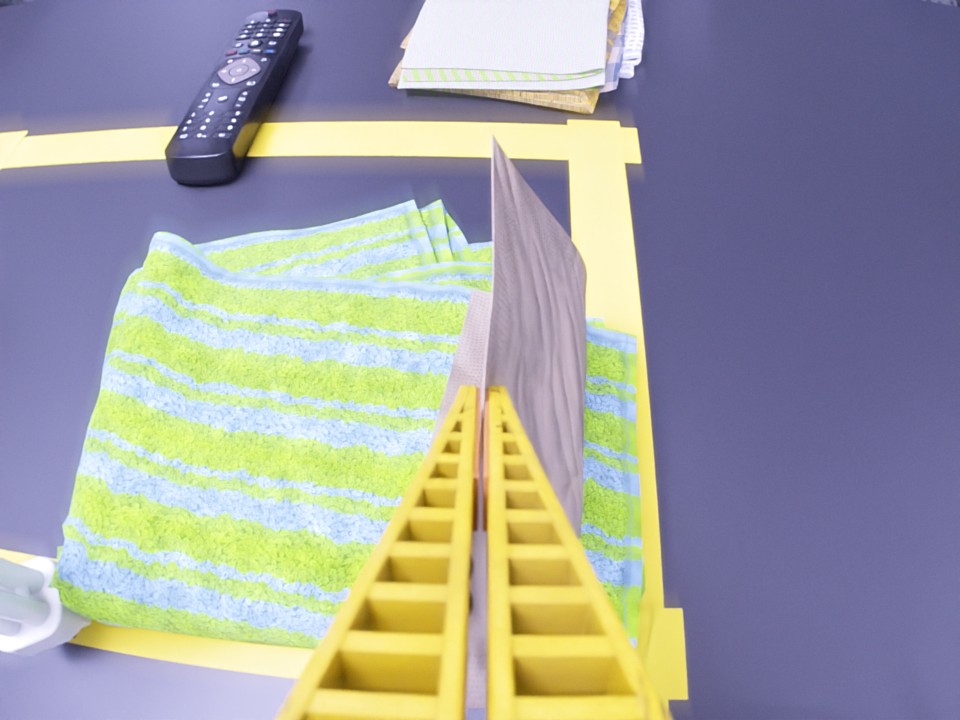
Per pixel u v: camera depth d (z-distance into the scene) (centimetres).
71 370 29.7
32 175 38.5
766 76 41.5
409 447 23.6
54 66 46.4
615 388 27.3
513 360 16.3
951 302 30.4
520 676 6.8
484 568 16.0
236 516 22.0
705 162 36.4
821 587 23.1
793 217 33.9
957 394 27.4
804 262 32.1
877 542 23.9
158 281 26.7
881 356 28.8
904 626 22.0
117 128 40.6
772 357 28.9
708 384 28.3
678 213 34.1
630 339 29.0
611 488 23.9
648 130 38.1
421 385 25.0
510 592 7.7
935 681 20.7
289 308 27.2
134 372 24.4
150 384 24.5
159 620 20.5
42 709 21.0
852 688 20.9
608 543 22.7
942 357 28.6
